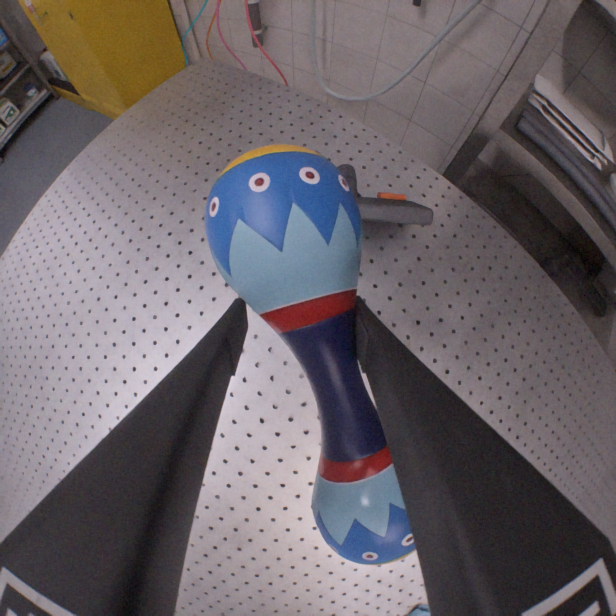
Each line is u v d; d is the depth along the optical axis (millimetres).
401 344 80
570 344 350
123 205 408
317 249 81
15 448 320
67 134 1498
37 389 345
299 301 87
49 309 374
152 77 1076
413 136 912
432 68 609
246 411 343
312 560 297
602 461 296
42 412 337
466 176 741
